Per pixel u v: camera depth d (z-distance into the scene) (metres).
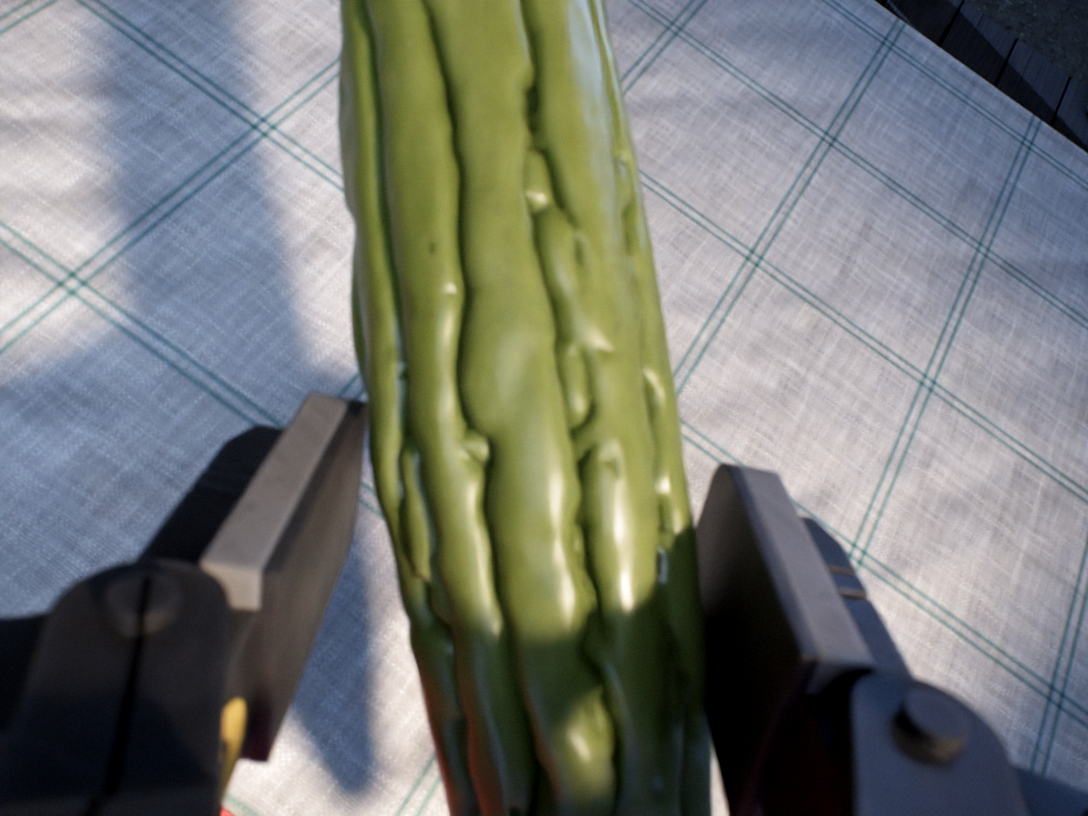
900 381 0.246
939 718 0.063
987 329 0.265
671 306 0.233
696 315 0.234
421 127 0.087
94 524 0.169
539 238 0.086
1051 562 0.235
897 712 0.065
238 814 0.156
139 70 0.215
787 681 0.073
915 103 0.301
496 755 0.085
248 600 0.069
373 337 0.090
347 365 0.199
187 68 0.219
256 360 0.193
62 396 0.177
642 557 0.085
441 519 0.085
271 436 0.095
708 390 0.225
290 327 0.198
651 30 0.277
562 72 0.089
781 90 0.283
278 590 0.068
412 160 0.087
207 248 0.200
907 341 0.253
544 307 0.084
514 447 0.082
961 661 0.214
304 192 0.214
